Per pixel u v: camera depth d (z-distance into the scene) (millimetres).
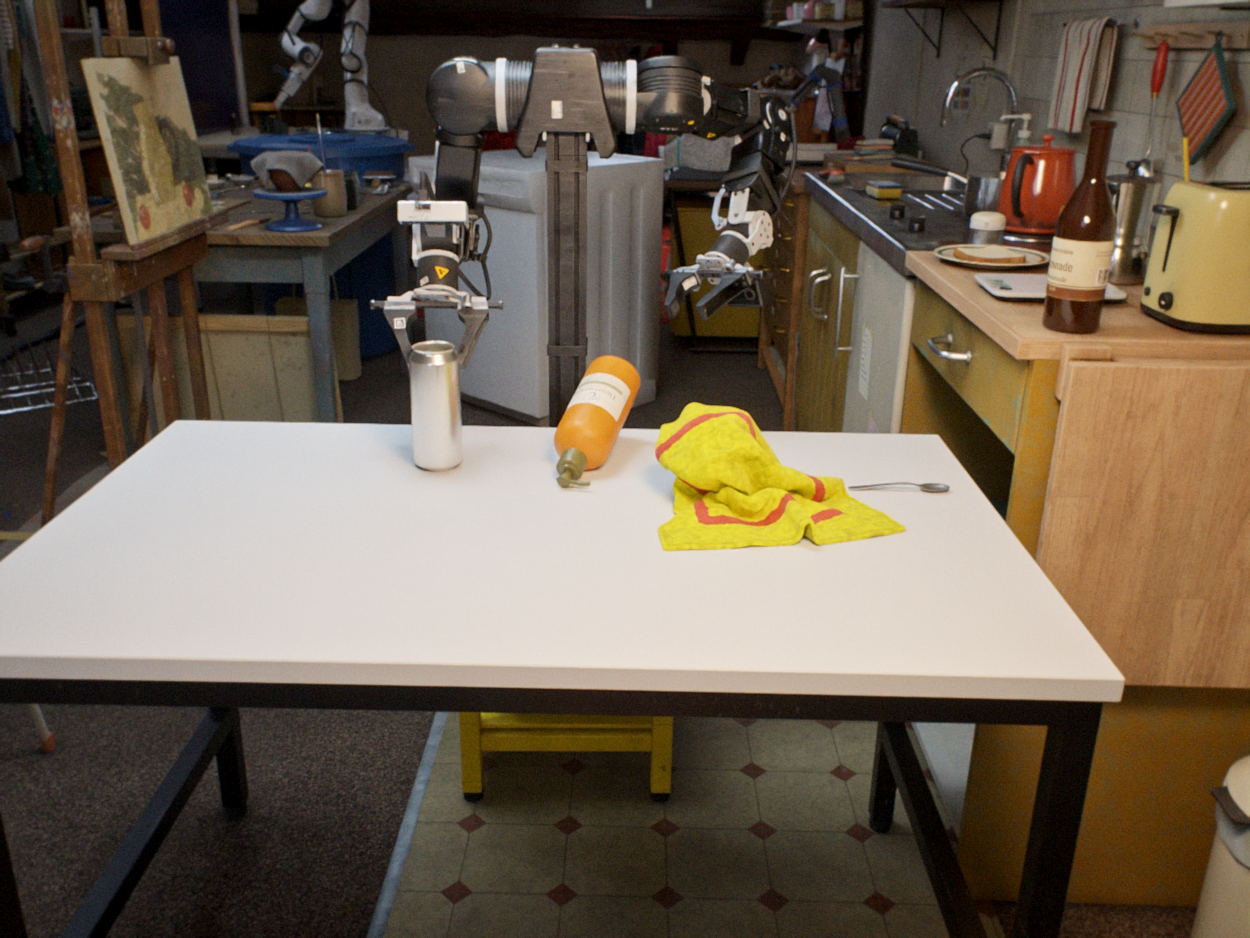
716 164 4432
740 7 7275
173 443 1603
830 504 1411
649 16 7305
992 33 3477
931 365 2093
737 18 7298
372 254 4543
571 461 1458
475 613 1138
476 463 1543
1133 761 1653
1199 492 1451
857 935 1674
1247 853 1431
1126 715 1625
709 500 1388
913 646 1087
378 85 8250
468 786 1939
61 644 1070
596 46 8076
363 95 5584
